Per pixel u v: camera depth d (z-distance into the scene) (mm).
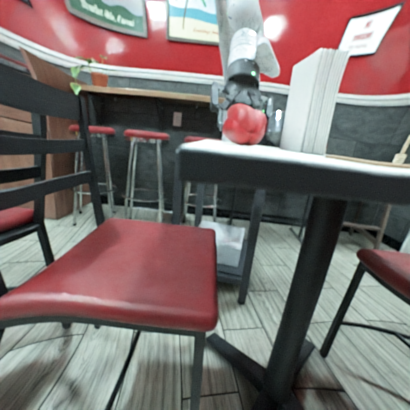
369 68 1869
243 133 384
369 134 2016
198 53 1856
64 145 554
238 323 981
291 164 175
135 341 636
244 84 479
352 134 2020
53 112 528
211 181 180
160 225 708
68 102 566
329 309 1123
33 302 364
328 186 180
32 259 1236
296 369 736
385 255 678
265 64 479
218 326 953
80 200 1919
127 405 648
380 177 177
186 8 1763
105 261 485
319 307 1132
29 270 1148
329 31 1799
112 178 2197
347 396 759
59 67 1918
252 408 620
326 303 1168
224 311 1043
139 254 530
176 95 1690
